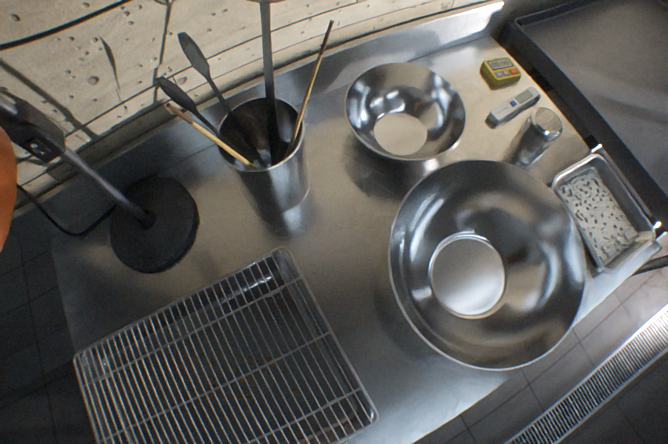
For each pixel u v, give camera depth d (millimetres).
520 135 599
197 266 568
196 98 552
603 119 630
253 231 589
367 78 614
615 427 1141
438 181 515
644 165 630
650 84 710
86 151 502
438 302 544
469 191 549
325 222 593
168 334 529
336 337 531
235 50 508
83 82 400
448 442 1154
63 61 362
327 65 614
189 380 505
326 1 507
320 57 324
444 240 578
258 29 496
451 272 562
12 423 1156
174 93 362
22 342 1261
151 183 602
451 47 734
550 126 542
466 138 649
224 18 443
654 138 655
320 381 508
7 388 1199
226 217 597
